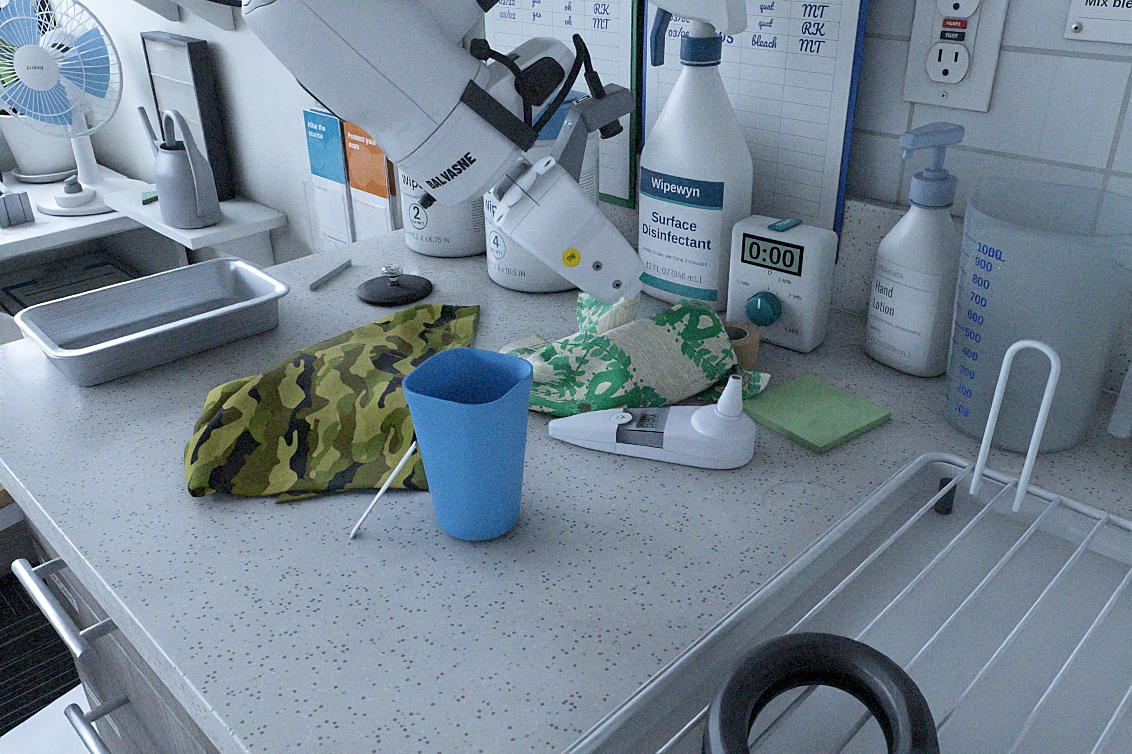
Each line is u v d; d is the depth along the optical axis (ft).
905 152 2.141
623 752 1.351
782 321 2.502
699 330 2.306
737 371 2.321
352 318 2.778
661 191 2.687
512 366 1.797
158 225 5.132
